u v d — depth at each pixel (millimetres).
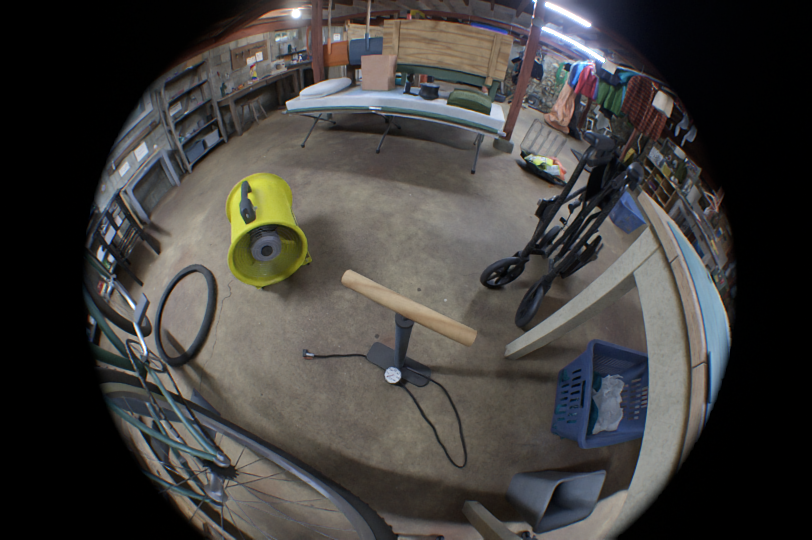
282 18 1188
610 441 424
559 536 336
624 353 628
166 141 1095
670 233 166
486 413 759
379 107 1276
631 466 469
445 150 1739
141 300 308
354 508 285
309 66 2472
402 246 1141
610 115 1411
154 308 787
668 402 113
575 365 713
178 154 1443
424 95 1197
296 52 2286
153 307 789
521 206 1417
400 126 1926
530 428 718
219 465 160
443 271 1081
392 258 1099
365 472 615
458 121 1230
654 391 156
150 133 715
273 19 1063
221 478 147
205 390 657
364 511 276
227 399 668
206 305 875
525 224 1320
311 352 839
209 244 1081
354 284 370
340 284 1007
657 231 193
